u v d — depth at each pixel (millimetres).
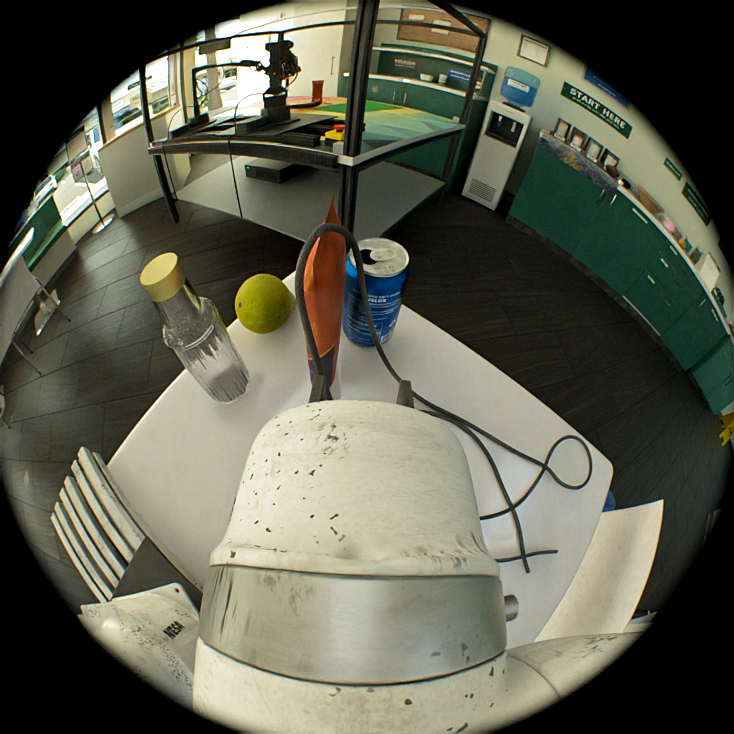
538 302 1513
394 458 70
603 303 1651
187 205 1747
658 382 1389
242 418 296
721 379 1016
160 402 291
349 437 74
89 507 197
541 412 330
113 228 1659
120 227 1655
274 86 642
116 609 87
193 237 1540
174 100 1471
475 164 1697
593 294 1675
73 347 1097
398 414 83
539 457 303
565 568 234
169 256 157
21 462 653
